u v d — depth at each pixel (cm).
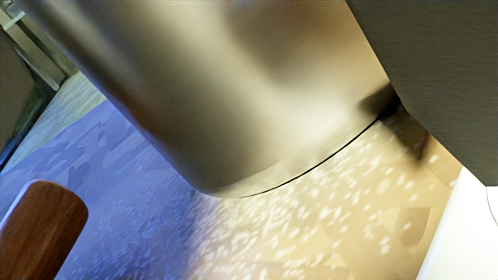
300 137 25.7
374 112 25.9
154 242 31.4
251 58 24.8
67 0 24.9
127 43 25.1
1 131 8.2
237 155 26.4
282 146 25.9
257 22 24.5
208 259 27.4
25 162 55.9
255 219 27.2
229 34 24.5
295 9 24.6
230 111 25.6
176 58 25.0
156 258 30.2
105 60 26.0
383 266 20.7
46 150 54.4
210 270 26.7
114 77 26.4
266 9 24.4
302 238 24.3
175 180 34.7
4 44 8.2
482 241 10.2
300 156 26.0
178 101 25.9
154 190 35.5
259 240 26.0
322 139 25.7
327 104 25.4
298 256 23.7
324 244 23.3
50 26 26.4
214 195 28.5
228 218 28.6
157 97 26.1
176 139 27.1
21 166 55.8
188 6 24.2
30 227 31.1
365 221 22.8
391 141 25.1
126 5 24.4
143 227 33.2
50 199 31.6
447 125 5.0
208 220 29.6
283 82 25.1
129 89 26.4
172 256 29.4
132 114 27.5
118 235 34.4
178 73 25.3
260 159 26.3
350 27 25.1
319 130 25.6
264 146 26.0
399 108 26.3
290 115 25.4
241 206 28.7
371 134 26.2
